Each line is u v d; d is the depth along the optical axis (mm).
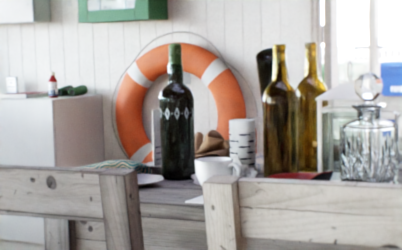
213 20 4317
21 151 4436
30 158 4413
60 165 4384
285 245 1573
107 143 4714
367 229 962
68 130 4433
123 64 4604
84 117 4552
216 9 4302
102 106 4695
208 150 2254
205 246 1652
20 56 4934
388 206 944
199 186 1821
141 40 4533
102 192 1119
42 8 4728
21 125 4416
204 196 1026
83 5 4448
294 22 4112
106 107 4689
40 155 4379
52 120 4317
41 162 4381
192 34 4383
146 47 4524
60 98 4387
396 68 7897
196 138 2286
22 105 4397
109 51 4638
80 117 4521
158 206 1629
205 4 4327
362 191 953
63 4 4746
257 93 4248
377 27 4906
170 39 4448
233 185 1009
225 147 2254
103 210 1125
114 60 4629
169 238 1688
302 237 999
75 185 1154
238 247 1028
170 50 1894
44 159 4370
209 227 1033
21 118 4410
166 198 1680
